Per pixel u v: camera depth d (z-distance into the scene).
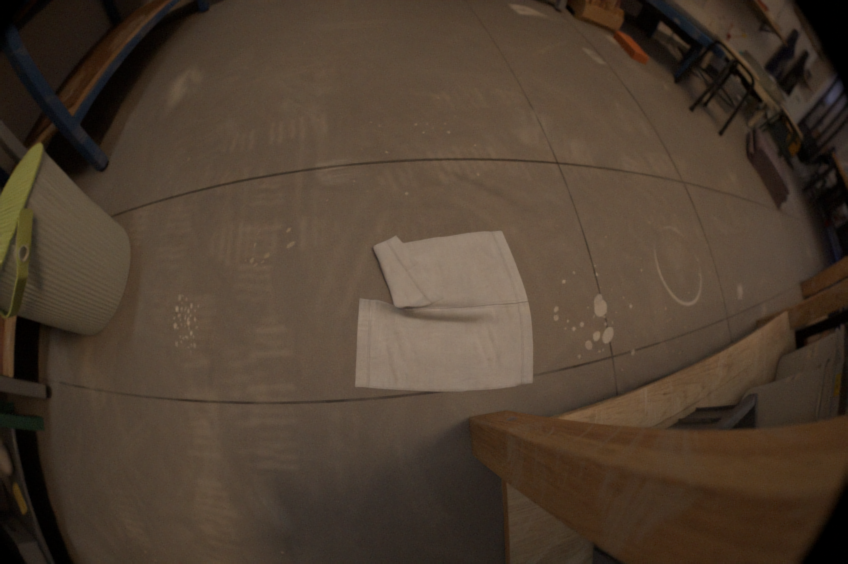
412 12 0.882
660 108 0.846
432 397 0.504
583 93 0.786
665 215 0.661
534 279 0.576
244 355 0.503
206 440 0.449
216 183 0.604
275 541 0.402
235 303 0.529
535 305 0.561
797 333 0.430
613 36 1.025
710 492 0.062
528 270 0.580
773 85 0.607
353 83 0.715
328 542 0.412
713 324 0.575
